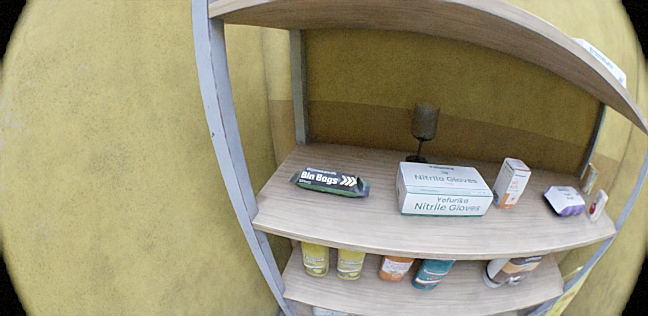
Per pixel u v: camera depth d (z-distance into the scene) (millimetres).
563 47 104
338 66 577
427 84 533
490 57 428
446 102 541
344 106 636
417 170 439
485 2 128
